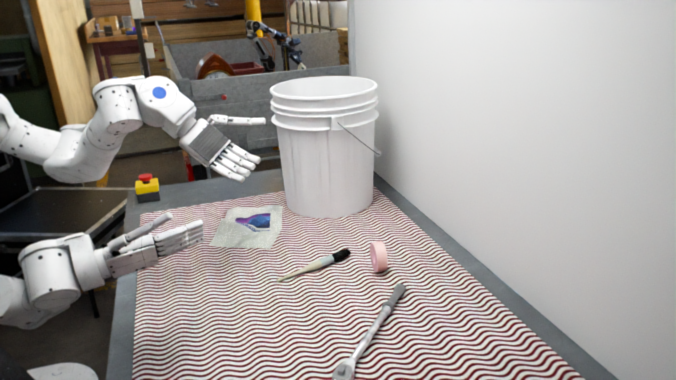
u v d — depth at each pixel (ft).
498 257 3.868
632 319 2.740
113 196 8.017
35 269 2.825
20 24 18.929
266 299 3.773
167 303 3.781
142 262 3.106
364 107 4.710
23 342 7.215
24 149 4.113
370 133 4.902
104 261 2.951
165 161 14.213
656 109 2.405
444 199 4.539
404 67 4.884
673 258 2.445
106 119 3.581
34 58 12.367
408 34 4.697
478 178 3.959
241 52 12.590
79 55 15.825
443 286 3.828
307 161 4.770
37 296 2.764
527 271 3.553
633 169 2.582
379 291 3.804
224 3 24.602
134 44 16.887
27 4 11.589
